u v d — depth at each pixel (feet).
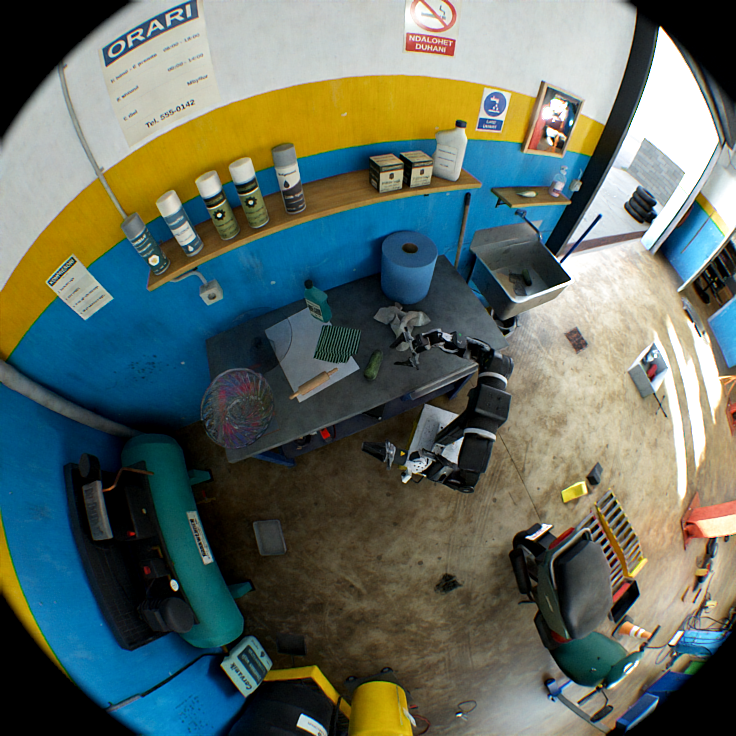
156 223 2.098
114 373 3.428
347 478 5.984
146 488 3.540
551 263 5.256
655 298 8.869
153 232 2.160
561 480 5.869
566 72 1.636
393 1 0.843
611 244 10.177
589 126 2.645
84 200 1.247
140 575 2.772
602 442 6.231
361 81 1.738
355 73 1.632
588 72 1.519
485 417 2.553
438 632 4.356
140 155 1.359
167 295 2.986
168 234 2.306
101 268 2.004
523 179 3.719
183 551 3.460
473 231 4.632
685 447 5.872
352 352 4.031
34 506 1.266
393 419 6.569
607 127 2.563
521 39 1.244
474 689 3.324
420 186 2.628
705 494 4.830
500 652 3.900
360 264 4.330
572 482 5.825
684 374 7.183
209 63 0.955
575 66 1.480
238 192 1.933
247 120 1.703
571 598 2.553
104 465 3.640
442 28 1.203
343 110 2.006
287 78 1.463
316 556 5.200
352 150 2.506
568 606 2.523
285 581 4.880
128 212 1.760
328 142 2.308
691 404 6.594
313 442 5.713
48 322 1.807
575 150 3.209
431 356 4.044
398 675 3.750
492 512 5.636
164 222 2.154
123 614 1.652
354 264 4.273
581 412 6.623
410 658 4.015
